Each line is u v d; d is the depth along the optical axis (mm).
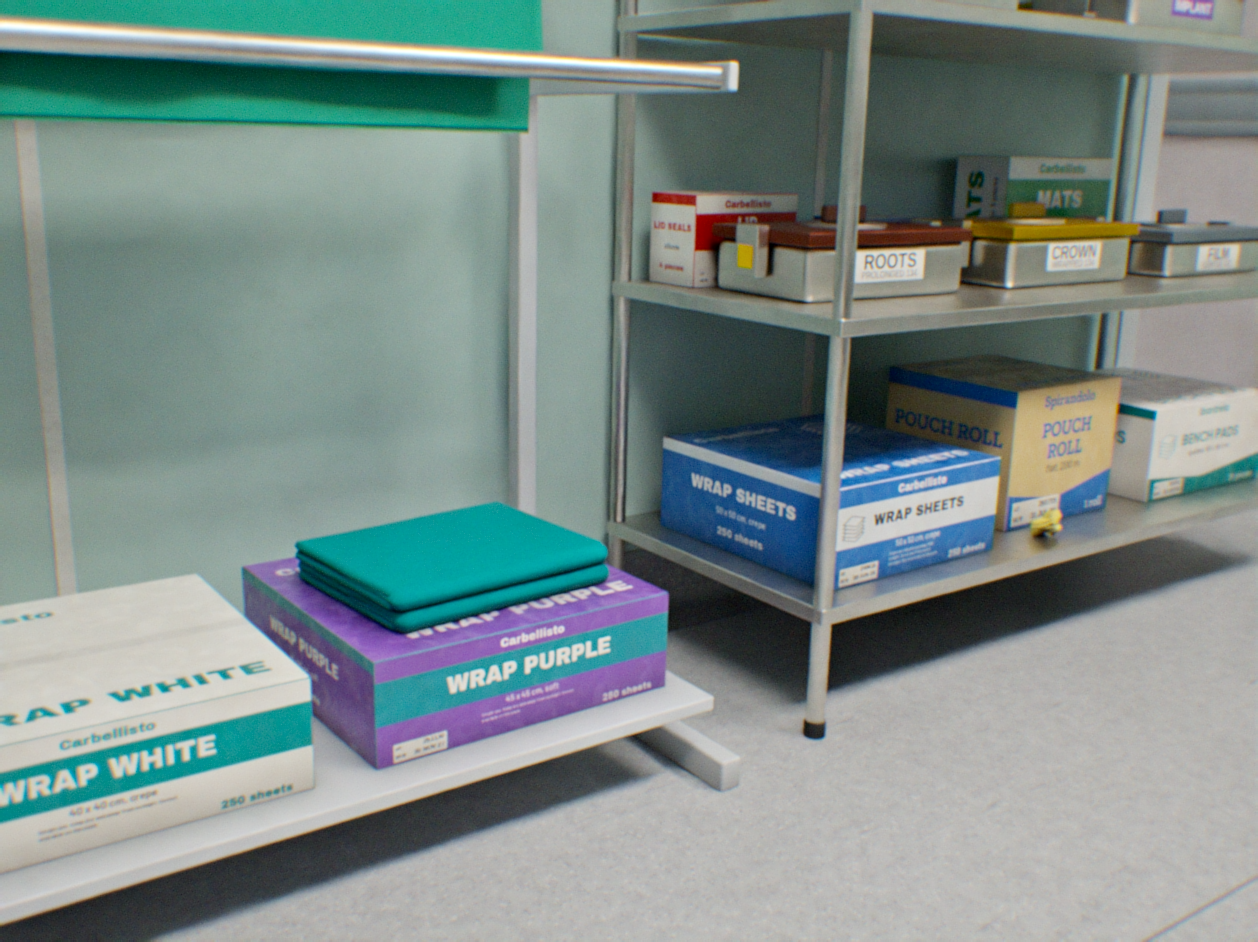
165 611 1419
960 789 1561
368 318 1722
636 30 1789
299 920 1270
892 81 2190
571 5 1798
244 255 1606
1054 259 1952
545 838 1430
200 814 1223
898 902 1325
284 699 1246
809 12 1518
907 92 2217
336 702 1388
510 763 1366
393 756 1334
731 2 1958
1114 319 2717
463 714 1376
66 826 1151
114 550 1592
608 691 1494
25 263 1462
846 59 2119
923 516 1787
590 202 1888
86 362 1524
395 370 1762
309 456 1716
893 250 1745
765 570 1783
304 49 1111
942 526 1817
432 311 1776
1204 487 2268
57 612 1408
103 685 1227
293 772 1270
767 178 2075
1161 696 1842
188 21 1134
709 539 1888
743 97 2011
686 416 2085
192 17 1136
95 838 1169
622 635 1488
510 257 1771
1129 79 2520
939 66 2248
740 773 1587
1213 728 1743
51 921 1259
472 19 1286
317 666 1418
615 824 1462
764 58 2018
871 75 2159
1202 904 1334
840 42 1899
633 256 1954
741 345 2121
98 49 1019
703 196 1808
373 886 1331
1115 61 2161
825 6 1496
